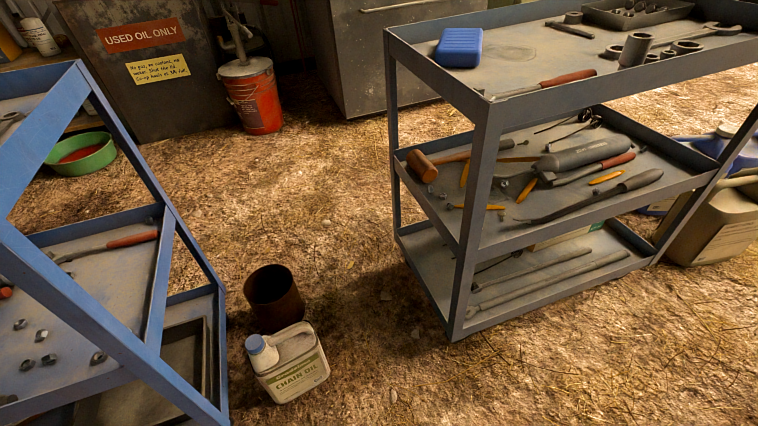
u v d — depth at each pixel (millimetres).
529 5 879
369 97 2086
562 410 946
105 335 510
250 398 1028
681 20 828
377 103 2129
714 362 1005
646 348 1051
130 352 551
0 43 1916
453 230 833
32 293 427
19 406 548
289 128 2232
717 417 908
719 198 1126
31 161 458
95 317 489
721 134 1243
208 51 2011
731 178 1162
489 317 1020
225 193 1775
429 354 1086
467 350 1087
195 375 953
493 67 702
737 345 1038
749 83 2227
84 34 1781
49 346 661
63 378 612
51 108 533
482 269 1148
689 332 1078
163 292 722
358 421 963
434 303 1034
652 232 1382
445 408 971
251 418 988
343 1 1717
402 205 1608
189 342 1027
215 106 2214
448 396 993
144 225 898
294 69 2961
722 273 1222
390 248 1420
